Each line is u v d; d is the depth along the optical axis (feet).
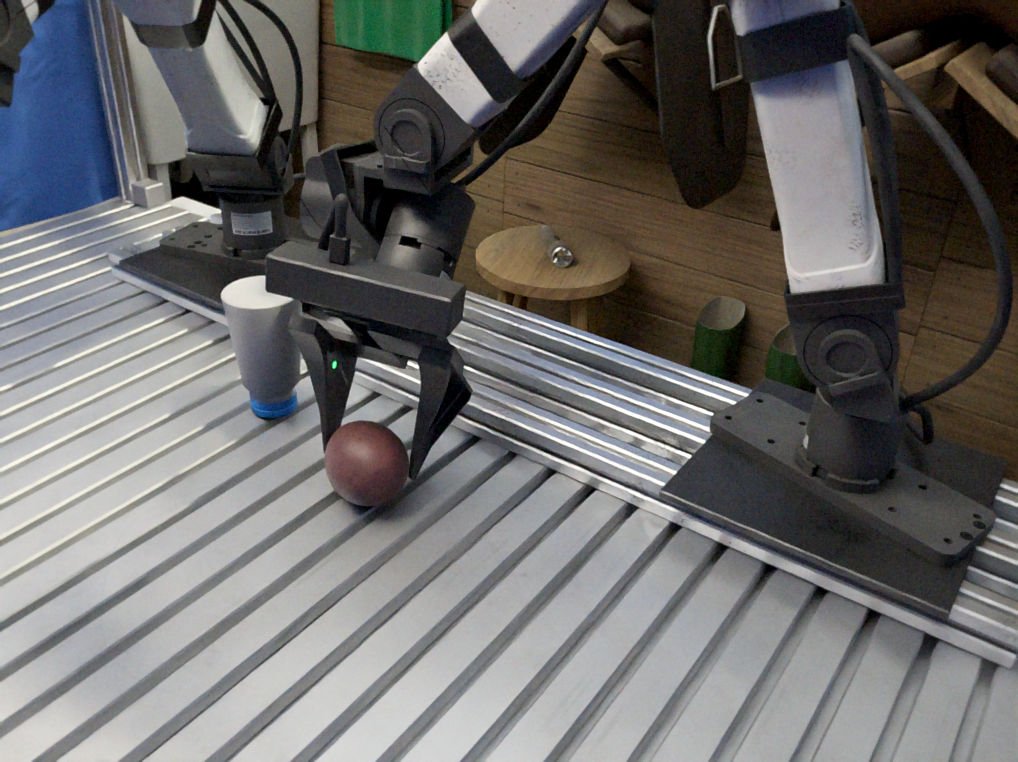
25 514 2.124
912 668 1.879
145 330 2.926
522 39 1.856
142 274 3.005
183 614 1.879
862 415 1.942
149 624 1.865
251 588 1.951
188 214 3.784
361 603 1.926
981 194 1.519
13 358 2.722
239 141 2.674
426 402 2.091
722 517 2.029
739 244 6.164
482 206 7.359
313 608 1.914
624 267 6.052
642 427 2.407
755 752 1.647
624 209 6.587
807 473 2.115
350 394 2.623
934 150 5.140
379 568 2.023
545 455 2.342
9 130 3.413
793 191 1.822
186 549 2.053
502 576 2.068
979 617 1.822
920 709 1.741
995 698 1.769
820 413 2.057
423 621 1.890
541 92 5.847
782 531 1.993
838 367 1.915
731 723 1.701
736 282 6.307
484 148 5.683
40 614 1.862
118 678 1.732
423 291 1.822
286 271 1.875
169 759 1.588
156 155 6.717
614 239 6.742
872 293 1.814
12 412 2.500
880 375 1.874
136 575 1.969
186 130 2.663
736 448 2.256
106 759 1.582
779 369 5.847
